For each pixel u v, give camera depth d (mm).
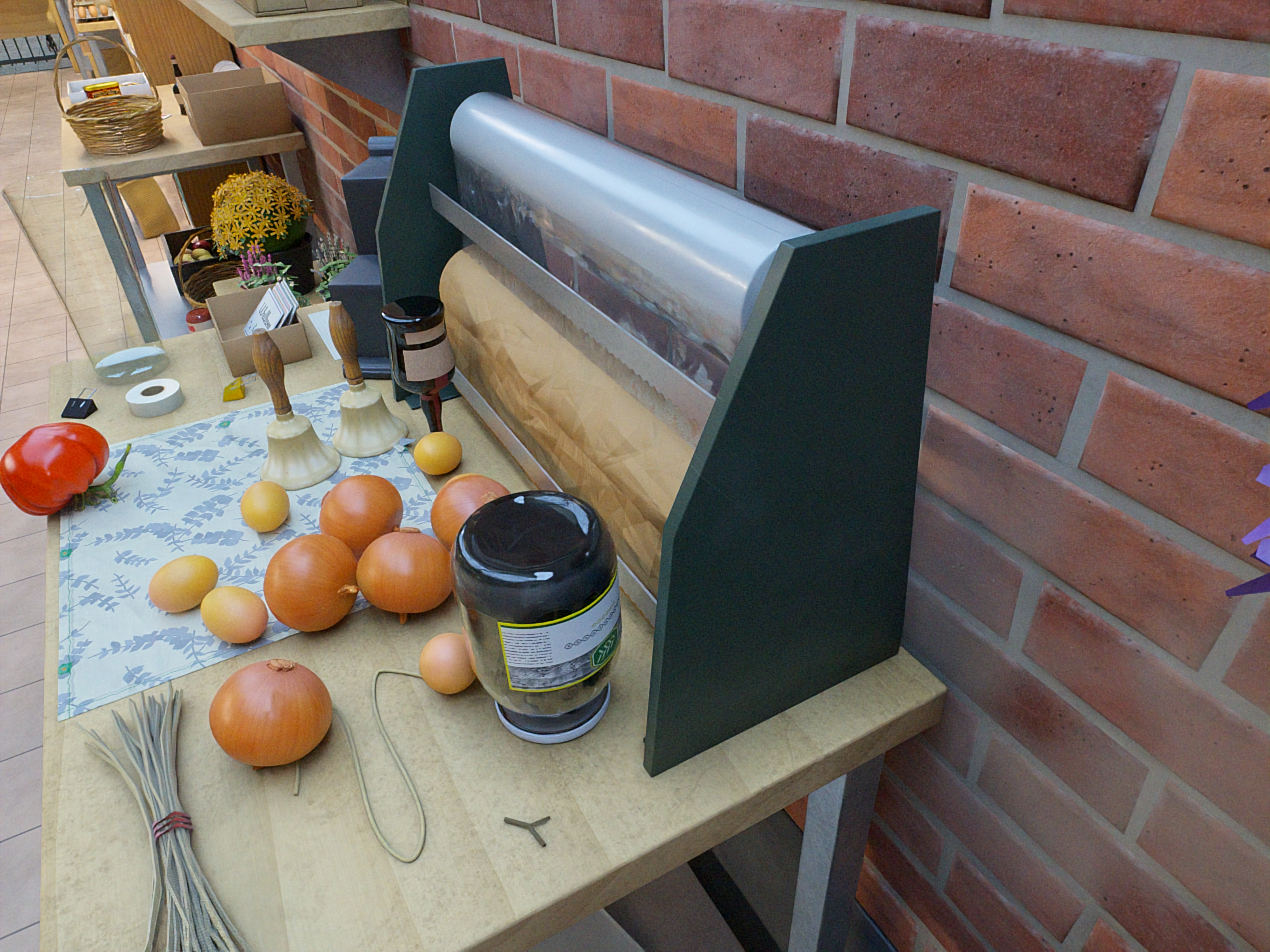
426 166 902
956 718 665
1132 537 480
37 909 1419
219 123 2297
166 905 525
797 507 513
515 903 516
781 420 469
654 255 561
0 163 5531
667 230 550
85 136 2224
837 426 494
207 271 2911
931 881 775
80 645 710
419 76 856
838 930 827
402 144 880
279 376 840
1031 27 441
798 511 516
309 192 2718
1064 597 536
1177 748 496
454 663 614
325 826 564
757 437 467
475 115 810
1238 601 438
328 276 2002
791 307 431
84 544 822
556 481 768
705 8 668
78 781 602
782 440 477
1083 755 562
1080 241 451
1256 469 409
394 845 551
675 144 768
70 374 1120
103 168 2198
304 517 840
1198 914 522
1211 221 391
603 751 602
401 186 900
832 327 452
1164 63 389
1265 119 360
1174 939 543
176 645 705
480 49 1100
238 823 569
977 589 603
